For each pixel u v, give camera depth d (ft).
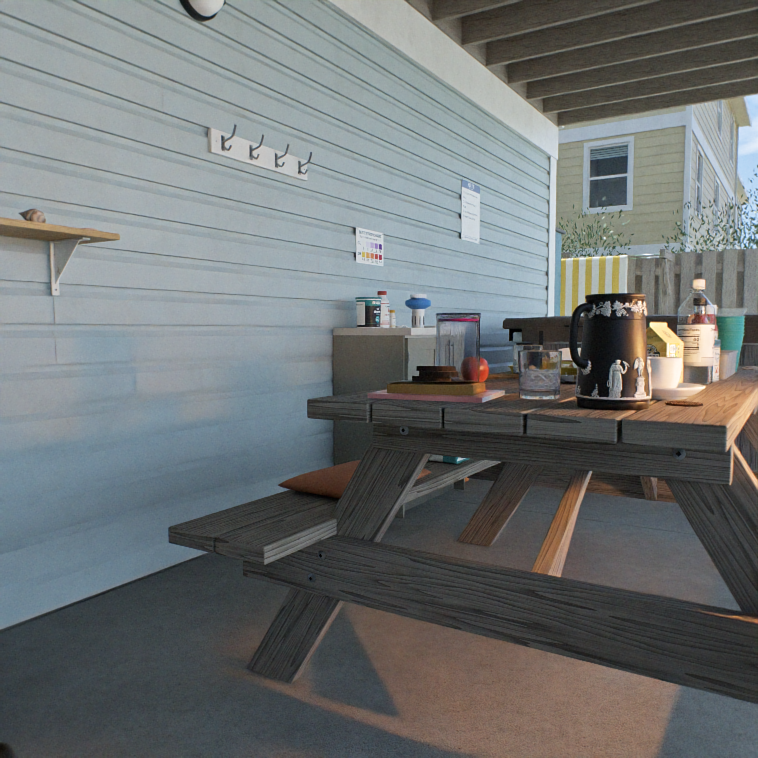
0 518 6.586
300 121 10.217
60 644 6.363
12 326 6.669
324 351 10.943
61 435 7.096
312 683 5.650
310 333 10.652
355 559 5.057
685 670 3.892
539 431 3.521
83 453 7.333
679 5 13.426
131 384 7.815
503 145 17.122
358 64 11.460
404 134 12.841
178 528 5.020
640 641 4.013
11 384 6.629
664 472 3.883
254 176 9.494
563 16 13.309
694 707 5.280
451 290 14.914
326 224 10.954
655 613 3.958
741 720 5.103
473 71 15.138
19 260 6.650
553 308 20.696
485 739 4.871
